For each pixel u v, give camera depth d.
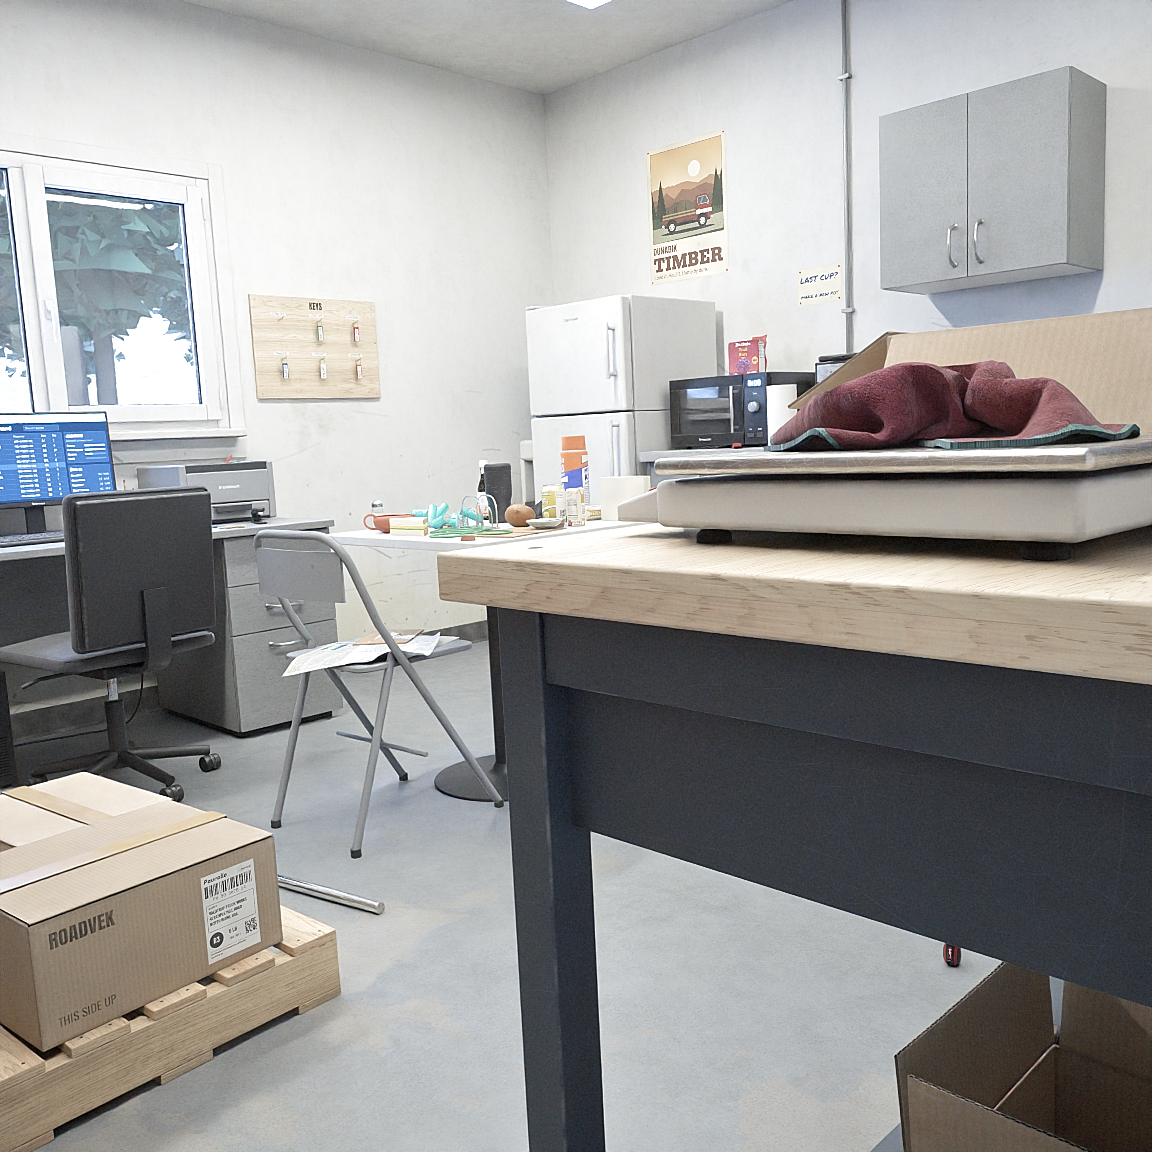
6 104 3.680
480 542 2.591
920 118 3.693
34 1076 1.538
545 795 0.784
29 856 1.807
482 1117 1.569
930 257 3.731
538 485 4.806
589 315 4.454
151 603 2.961
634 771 0.752
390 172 4.792
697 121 4.764
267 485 4.020
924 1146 0.843
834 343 4.424
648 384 4.472
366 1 4.170
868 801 0.621
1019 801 0.556
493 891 2.357
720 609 0.608
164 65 4.053
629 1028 1.787
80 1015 1.608
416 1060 1.723
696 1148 1.479
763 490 0.699
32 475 3.632
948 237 3.631
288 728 3.828
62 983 1.585
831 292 4.402
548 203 5.473
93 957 1.620
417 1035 1.796
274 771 3.320
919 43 4.012
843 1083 1.610
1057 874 0.547
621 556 0.708
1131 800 0.517
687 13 4.440
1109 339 0.901
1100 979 0.538
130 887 1.660
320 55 4.512
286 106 4.416
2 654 3.063
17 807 2.130
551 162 5.423
